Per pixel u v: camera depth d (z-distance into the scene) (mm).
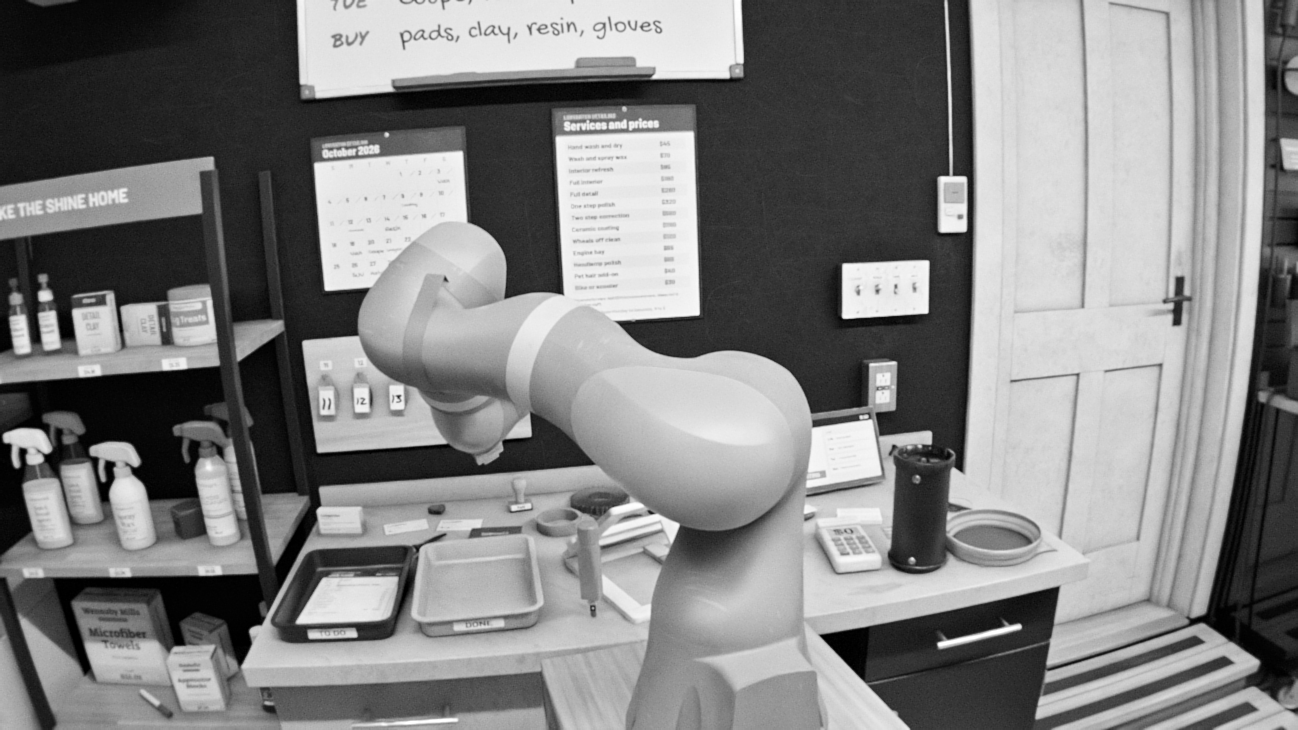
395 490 1691
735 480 723
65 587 1618
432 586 1331
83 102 1421
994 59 1706
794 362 1796
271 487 1659
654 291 1704
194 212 1193
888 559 1368
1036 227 2003
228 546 1391
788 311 1769
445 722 1157
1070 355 2086
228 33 1452
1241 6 1810
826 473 1664
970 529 1445
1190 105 2000
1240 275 1970
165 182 1174
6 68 1370
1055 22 1896
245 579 1690
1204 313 2083
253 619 1713
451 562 1418
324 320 1608
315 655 1115
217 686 1449
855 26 1661
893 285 1759
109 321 1284
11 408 1504
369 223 1578
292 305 1591
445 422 1286
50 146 1425
